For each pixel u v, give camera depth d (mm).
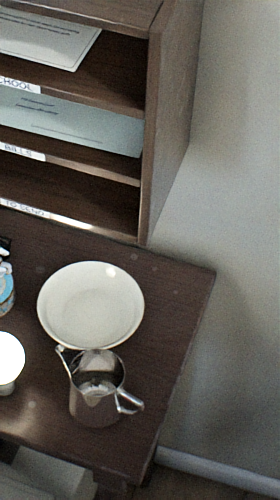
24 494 1356
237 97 909
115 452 930
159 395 984
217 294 1184
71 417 964
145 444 936
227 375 1339
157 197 861
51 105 886
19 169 949
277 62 854
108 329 1049
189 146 992
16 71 783
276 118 908
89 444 938
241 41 854
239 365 1302
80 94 759
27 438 944
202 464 1623
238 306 1186
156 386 993
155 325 1058
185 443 1596
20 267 1128
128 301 1071
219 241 1096
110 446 935
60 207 908
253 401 1372
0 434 955
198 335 1281
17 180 937
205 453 1599
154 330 1053
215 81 906
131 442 939
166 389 990
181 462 1646
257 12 821
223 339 1264
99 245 1154
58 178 939
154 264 1129
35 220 1187
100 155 834
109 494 1079
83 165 826
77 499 1413
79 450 932
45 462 1408
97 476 1026
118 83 769
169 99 780
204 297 1088
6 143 849
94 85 767
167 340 1041
